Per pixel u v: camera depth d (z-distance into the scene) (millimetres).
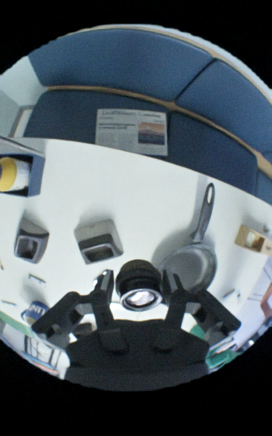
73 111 590
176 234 415
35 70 334
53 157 349
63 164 355
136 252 408
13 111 768
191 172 396
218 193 415
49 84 497
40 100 551
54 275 390
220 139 690
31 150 251
